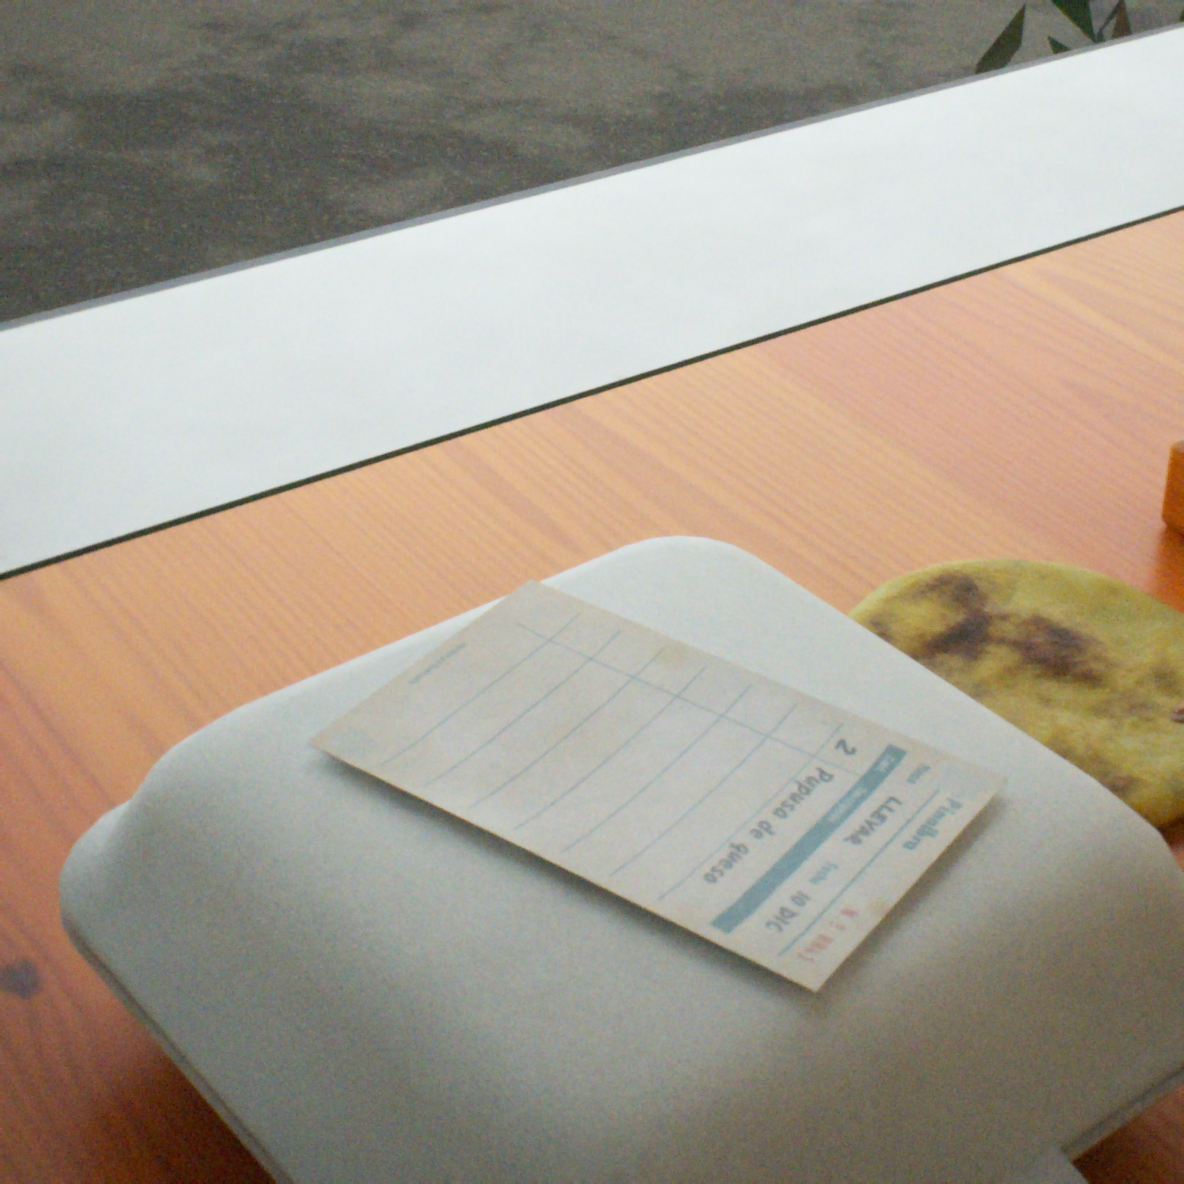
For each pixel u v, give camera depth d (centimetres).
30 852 60.2
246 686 66.5
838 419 80.7
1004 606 68.6
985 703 64.8
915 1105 45.8
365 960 46.7
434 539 73.4
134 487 75.7
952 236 93.9
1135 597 69.1
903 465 78.1
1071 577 69.9
